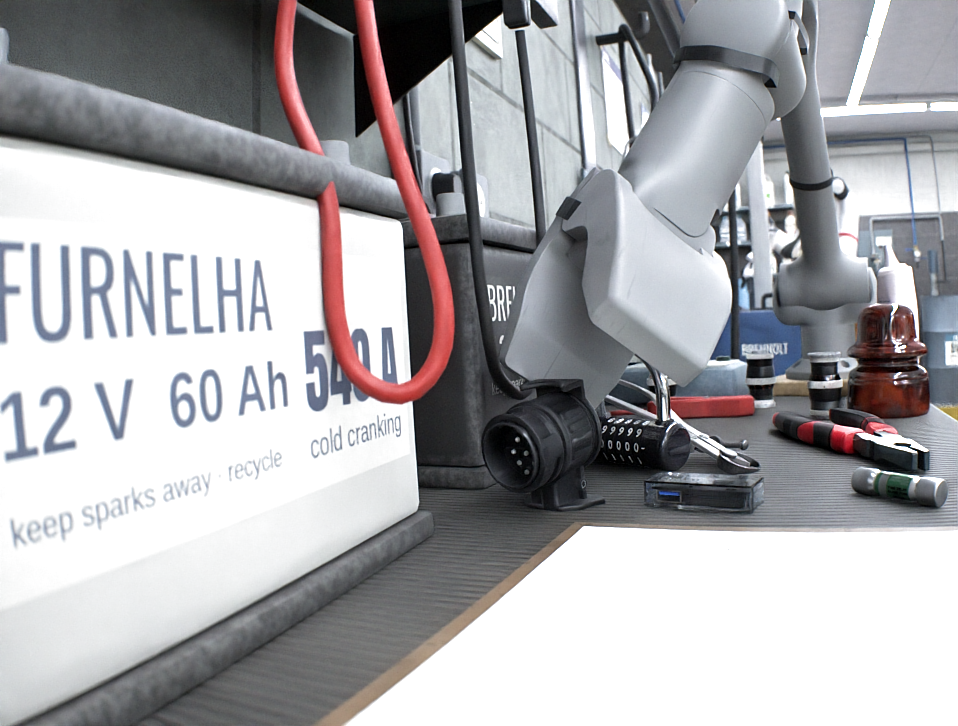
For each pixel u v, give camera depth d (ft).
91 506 0.538
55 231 0.514
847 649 0.587
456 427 1.467
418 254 1.482
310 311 0.858
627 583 0.822
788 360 6.649
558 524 1.157
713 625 0.682
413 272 1.489
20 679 0.446
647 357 1.126
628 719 0.523
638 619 0.717
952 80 14.368
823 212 2.462
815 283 2.634
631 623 0.709
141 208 0.607
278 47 0.912
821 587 0.741
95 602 0.532
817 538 0.910
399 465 1.058
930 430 1.677
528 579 0.861
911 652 0.556
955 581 0.689
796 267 2.689
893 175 19.769
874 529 0.925
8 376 0.470
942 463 1.311
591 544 0.982
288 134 2.306
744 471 1.412
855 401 2.000
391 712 0.555
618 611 0.743
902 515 1.012
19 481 0.473
